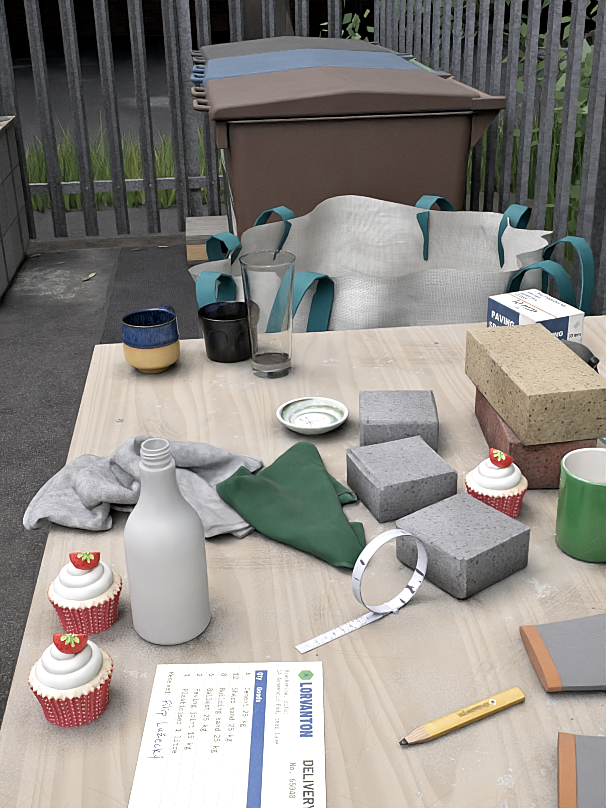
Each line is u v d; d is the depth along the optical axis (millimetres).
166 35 4533
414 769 754
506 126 2766
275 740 784
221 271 2096
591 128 2166
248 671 860
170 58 4583
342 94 2502
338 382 1437
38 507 1103
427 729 782
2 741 790
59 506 1096
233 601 955
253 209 2622
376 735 788
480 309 1793
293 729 795
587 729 789
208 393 1411
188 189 4853
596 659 839
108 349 1578
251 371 1482
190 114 4748
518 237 2203
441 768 755
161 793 737
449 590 952
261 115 2498
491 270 2409
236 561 1018
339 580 984
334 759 765
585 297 1902
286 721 803
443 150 2614
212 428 1306
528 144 2599
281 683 845
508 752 768
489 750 770
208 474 1167
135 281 4387
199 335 3743
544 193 2499
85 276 4473
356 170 2609
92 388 1436
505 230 2307
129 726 803
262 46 3839
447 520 990
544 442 1102
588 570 991
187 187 4843
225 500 1083
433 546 955
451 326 1642
